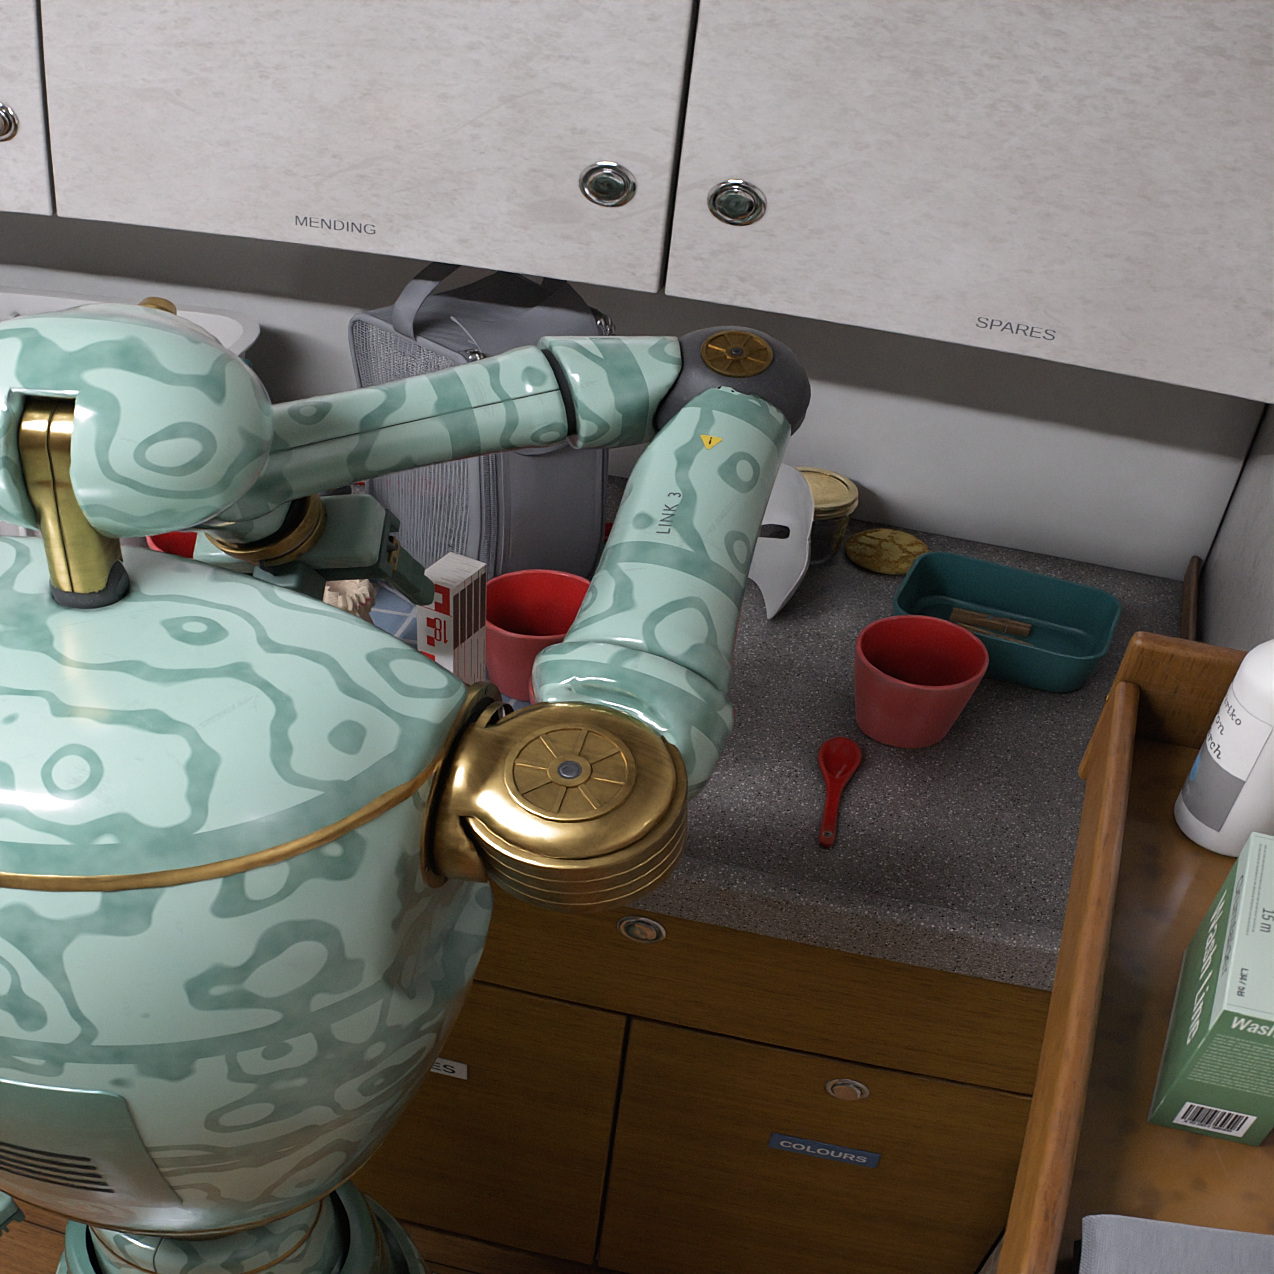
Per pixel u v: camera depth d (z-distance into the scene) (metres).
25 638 0.743
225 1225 0.913
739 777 1.347
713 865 1.231
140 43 1.065
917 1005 1.302
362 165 1.102
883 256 1.066
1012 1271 0.588
